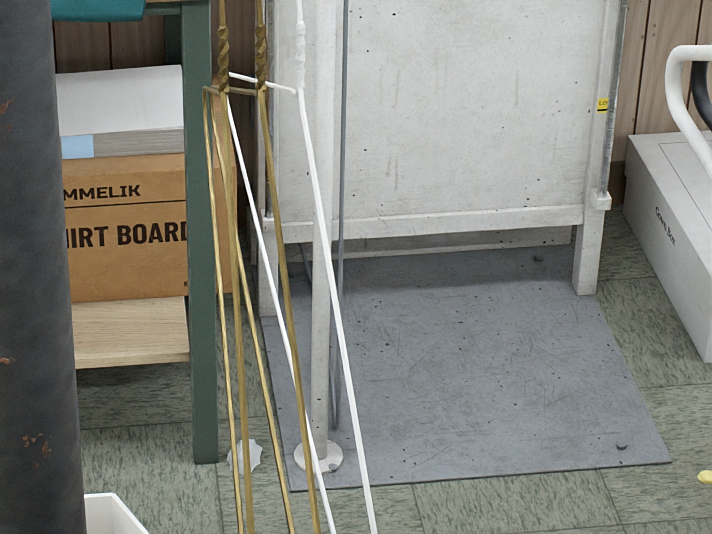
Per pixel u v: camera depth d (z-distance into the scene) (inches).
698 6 122.81
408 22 108.03
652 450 104.67
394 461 103.89
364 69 109.30
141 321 104.51
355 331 115.55
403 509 100.48
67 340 15.02
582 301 118.49
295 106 110.05
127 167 102.63
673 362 112.74
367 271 121.85
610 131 111.28
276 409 108.34
